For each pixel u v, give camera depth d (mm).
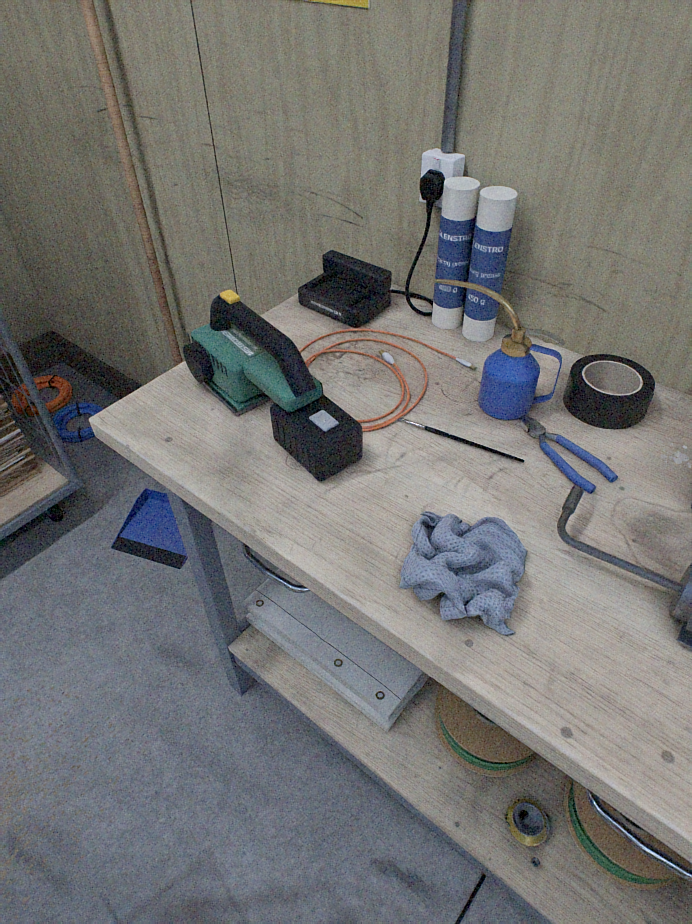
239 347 892
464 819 1116
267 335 800
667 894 1030
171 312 1799
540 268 974
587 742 574
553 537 744
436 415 907
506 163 915
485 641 649
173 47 1214
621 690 608
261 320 822
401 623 666
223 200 1373
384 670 1231
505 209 884
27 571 1825
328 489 807
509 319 1064
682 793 542
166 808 1364
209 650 1632
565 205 894
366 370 989
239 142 1242
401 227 1102
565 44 781
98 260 1910
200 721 1499
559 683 615
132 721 1503
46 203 1921
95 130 1538
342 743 1217
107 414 925
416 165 1014
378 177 1075
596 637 649
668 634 650
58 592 1771
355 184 1115
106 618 1707
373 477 821
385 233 1133
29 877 1278
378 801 1365
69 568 1829
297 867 1280
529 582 699
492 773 1165
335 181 1140
